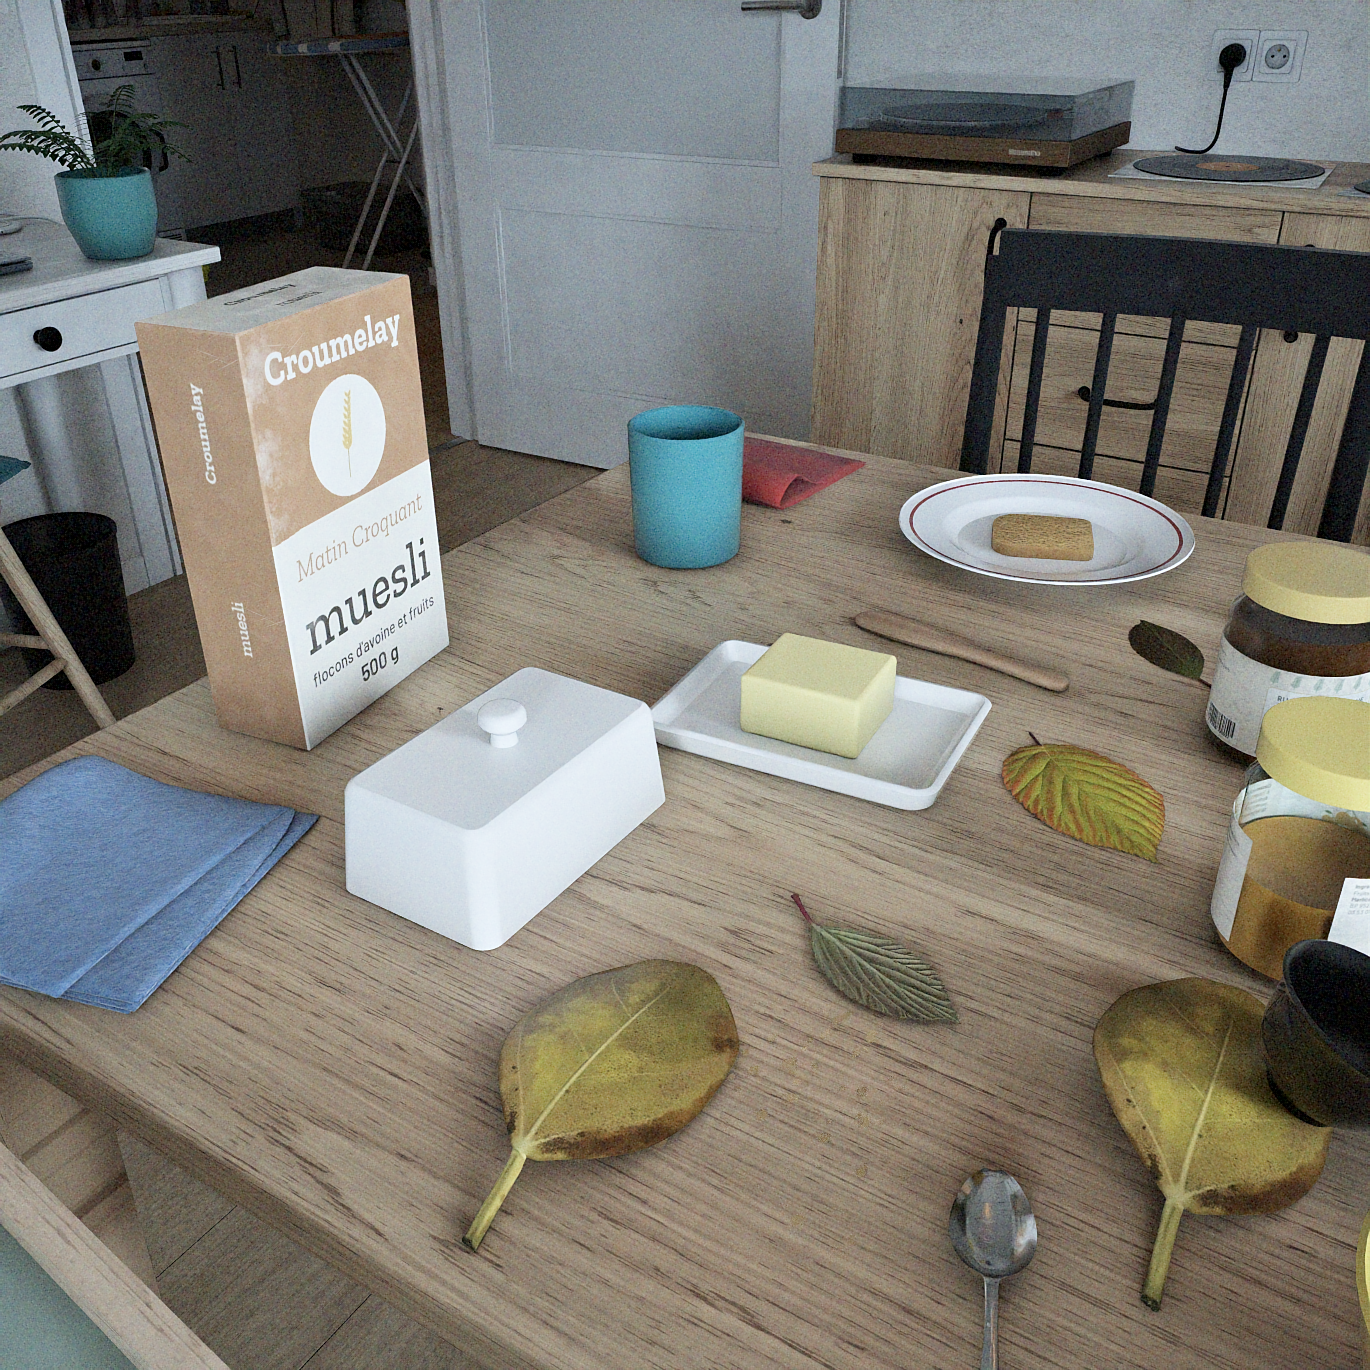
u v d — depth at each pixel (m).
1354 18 2.190
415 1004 0.551
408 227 5.756
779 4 2.506
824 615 0.867
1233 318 1.303
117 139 1.812
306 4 5.415
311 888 0.621
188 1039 0.535
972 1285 0.432
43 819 0.649
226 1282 1.290
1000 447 2.396
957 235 2.278
